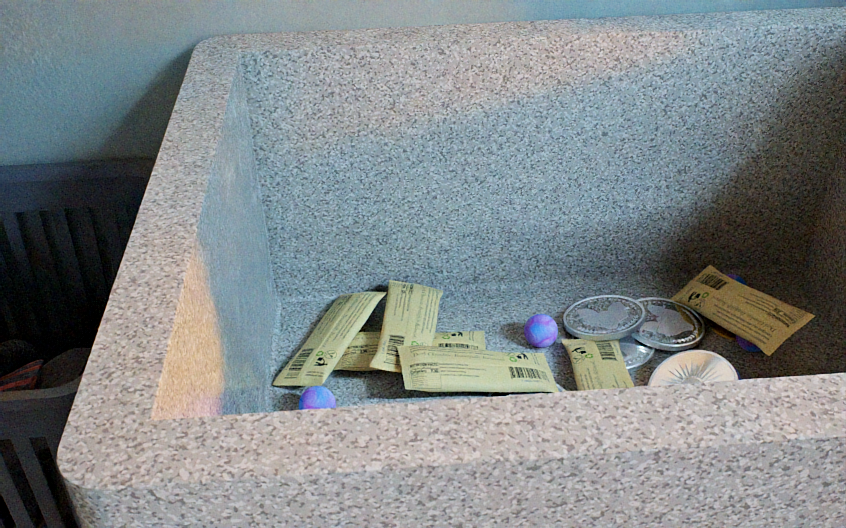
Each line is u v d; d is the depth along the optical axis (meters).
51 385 0.904
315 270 1.024
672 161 0.976
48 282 1.030
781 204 1.020
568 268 1.051
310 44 0.876
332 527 0.471
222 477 0.444
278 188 0.957
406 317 0.956
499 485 0.462
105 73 0.919
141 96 0.936
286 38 0.889
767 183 1.002
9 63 0.905
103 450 0.459
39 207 0.979
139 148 0.971
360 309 0.981
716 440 0.458
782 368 0.938
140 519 0.456
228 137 0.775
